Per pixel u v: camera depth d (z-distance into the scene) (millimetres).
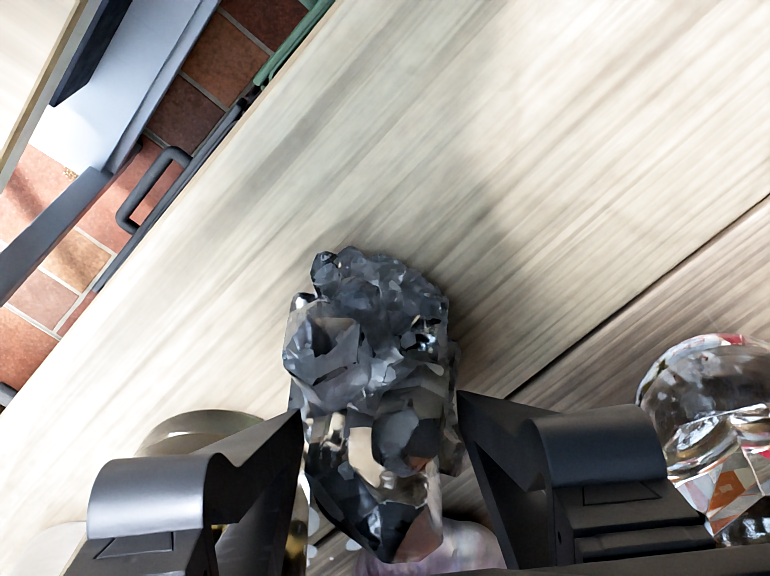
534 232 204
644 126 187
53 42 366
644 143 190
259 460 154
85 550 116
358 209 203
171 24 891
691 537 105
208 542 121
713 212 199
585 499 116
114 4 807
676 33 175
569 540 112
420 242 208
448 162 195
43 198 1188
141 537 118
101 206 1192
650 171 194
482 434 168
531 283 213
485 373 231
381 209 203
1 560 288
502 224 204
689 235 203
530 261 209
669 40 176
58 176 1167
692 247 205
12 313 1310
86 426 249
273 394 239
